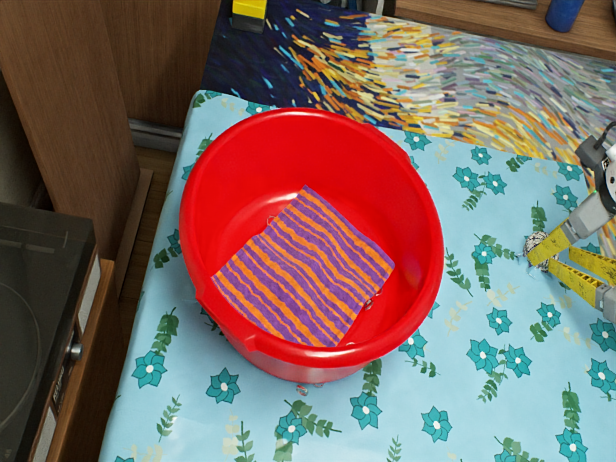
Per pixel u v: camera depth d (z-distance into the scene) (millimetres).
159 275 972
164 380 875
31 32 1378
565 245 981
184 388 877
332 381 921
